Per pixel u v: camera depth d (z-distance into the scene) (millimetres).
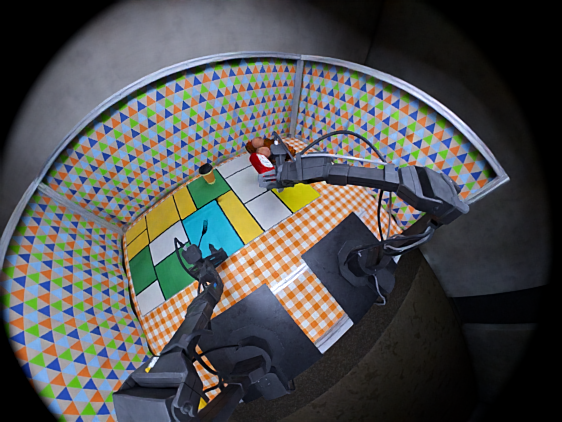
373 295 428
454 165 207
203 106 426
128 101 195
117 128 239
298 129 817
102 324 212
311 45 390
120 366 172
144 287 454
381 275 408
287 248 545
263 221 591
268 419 646
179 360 84
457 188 94
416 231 193
